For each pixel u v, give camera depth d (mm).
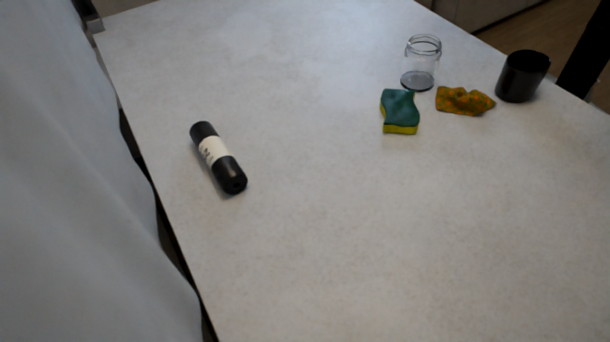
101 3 1632
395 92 782
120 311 244
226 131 780
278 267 584
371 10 1042
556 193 634
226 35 1011
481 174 669
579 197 626
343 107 802
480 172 672
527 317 514
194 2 1139
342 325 523
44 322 160
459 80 832
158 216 1509
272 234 621
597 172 655
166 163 735
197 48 981
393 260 578
